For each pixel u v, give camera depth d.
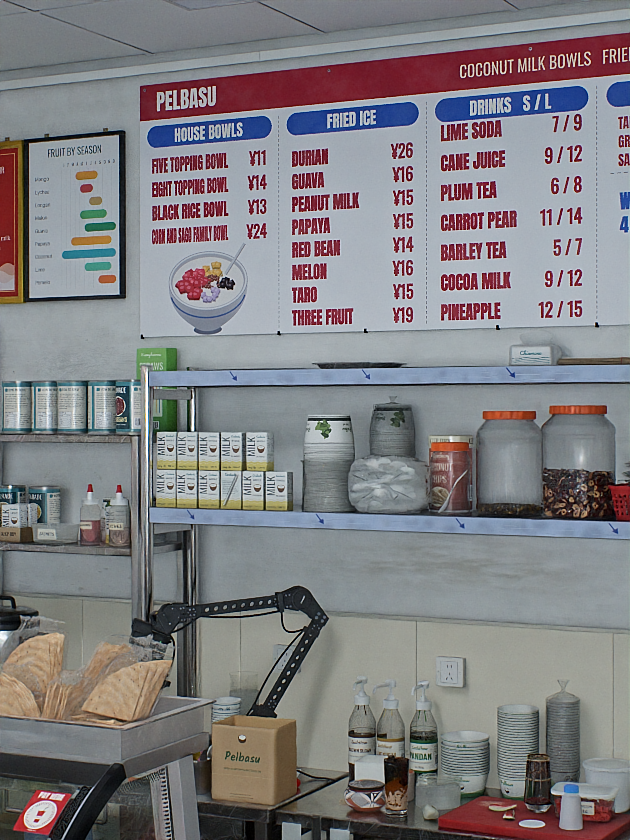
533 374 4.332
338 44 4.928
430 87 4.800
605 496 4.365
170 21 4.810
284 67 5.030
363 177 4.900
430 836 4.246
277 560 5.050
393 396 4.868
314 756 4.987
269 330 5.050
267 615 5.059
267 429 5.064
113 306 5.323
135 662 3.490
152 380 4.877
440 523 4.456
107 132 5.303
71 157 5.384
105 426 5.024
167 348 5.112
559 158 4.621
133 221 5.286
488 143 4.718
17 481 5.503
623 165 4.536
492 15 4.719
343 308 4.933
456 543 4.779
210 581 5.161
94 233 5.344
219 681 5.139
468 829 4.232
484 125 4.723
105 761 3.223
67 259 5.394
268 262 5.050
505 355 4.706
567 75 4.609
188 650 5.139
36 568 5.469
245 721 4.711
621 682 4.547
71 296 5.372
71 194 5.385
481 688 4.737
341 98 4.932
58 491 5.338
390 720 4.734
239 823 4.512
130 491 5.296
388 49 4.870
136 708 3.254
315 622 4.862
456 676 4.740
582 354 4.602
